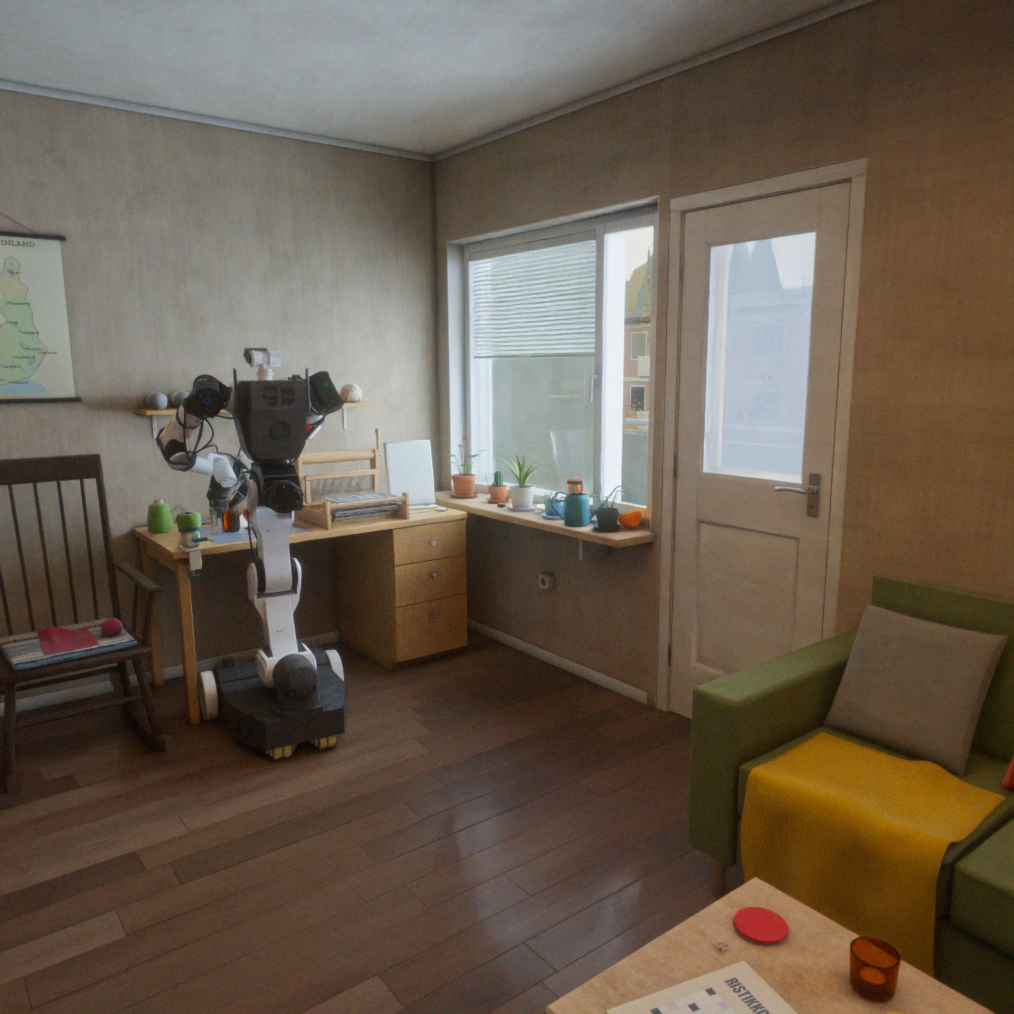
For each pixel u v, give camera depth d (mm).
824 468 2779
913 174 2424
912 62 2391
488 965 2013
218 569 3957
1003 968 1647
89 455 3338
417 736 3261
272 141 3837
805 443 2827
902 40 2406
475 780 2912
